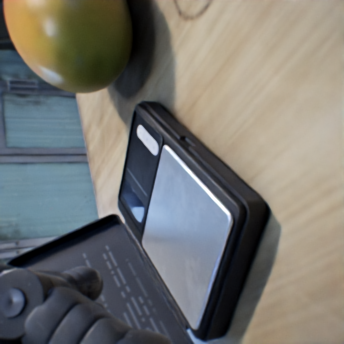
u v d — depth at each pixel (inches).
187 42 9.03
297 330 6.42
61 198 75.44
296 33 6.31
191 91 8.93
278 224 6.73
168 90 9.80
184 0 9.10
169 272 8.59
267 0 6.84
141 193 9.89
